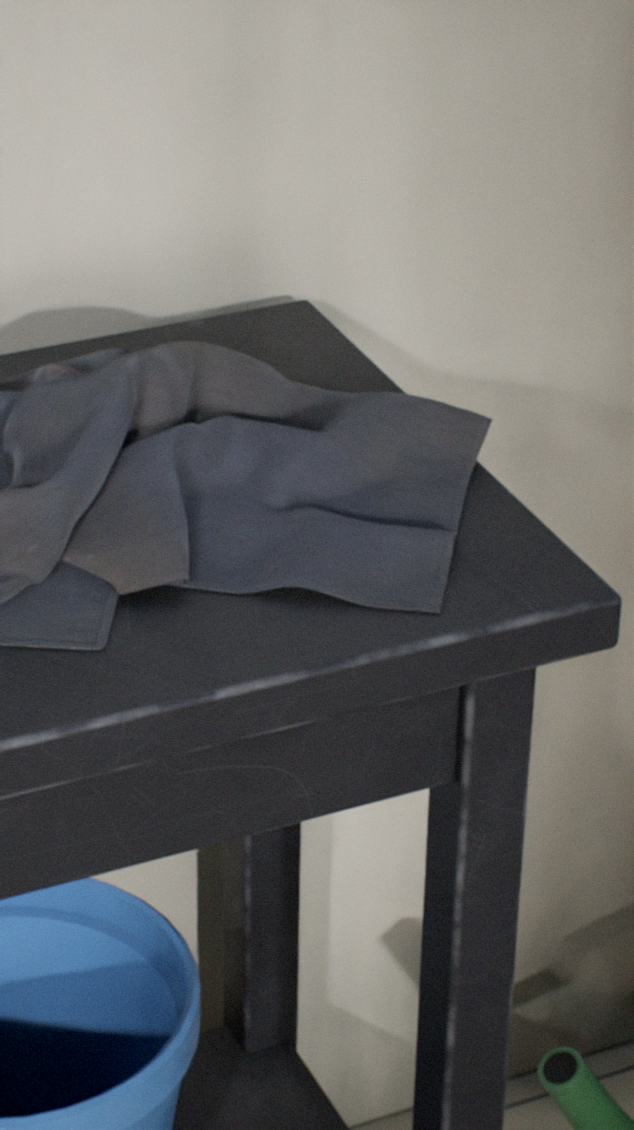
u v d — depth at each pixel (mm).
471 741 935
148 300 1097
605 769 1346
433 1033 1018
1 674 856
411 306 1155
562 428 1225
